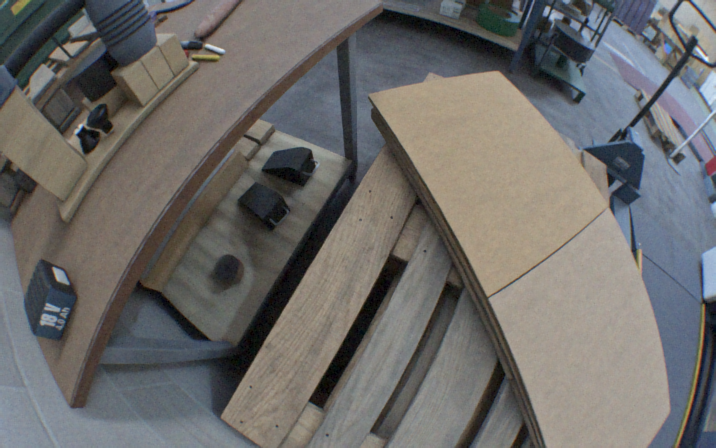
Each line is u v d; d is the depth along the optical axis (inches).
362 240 22.66
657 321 27.25
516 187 20.79
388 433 17.72
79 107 15.90
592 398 11.94
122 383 11.54
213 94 13.73
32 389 3.67
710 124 82.23
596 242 18.08
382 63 61.52
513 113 25.22
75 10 5.70
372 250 22.24
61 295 6.86
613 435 9.40
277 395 16.77
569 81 55.41
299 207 36.60
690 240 35.75
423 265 21.54
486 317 18.47
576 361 13.76
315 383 17.33
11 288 6.76
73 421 4.82
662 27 101.55
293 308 20.07
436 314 24.81
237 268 30.67
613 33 113.23
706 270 27.25
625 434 8.91
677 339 23.47
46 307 5.89
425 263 21.62
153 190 10.72
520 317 15.89
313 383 17.33
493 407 15.90
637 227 38.38
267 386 17.08
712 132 74.78
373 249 22.28
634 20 120.79
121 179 11.15
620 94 65.08
